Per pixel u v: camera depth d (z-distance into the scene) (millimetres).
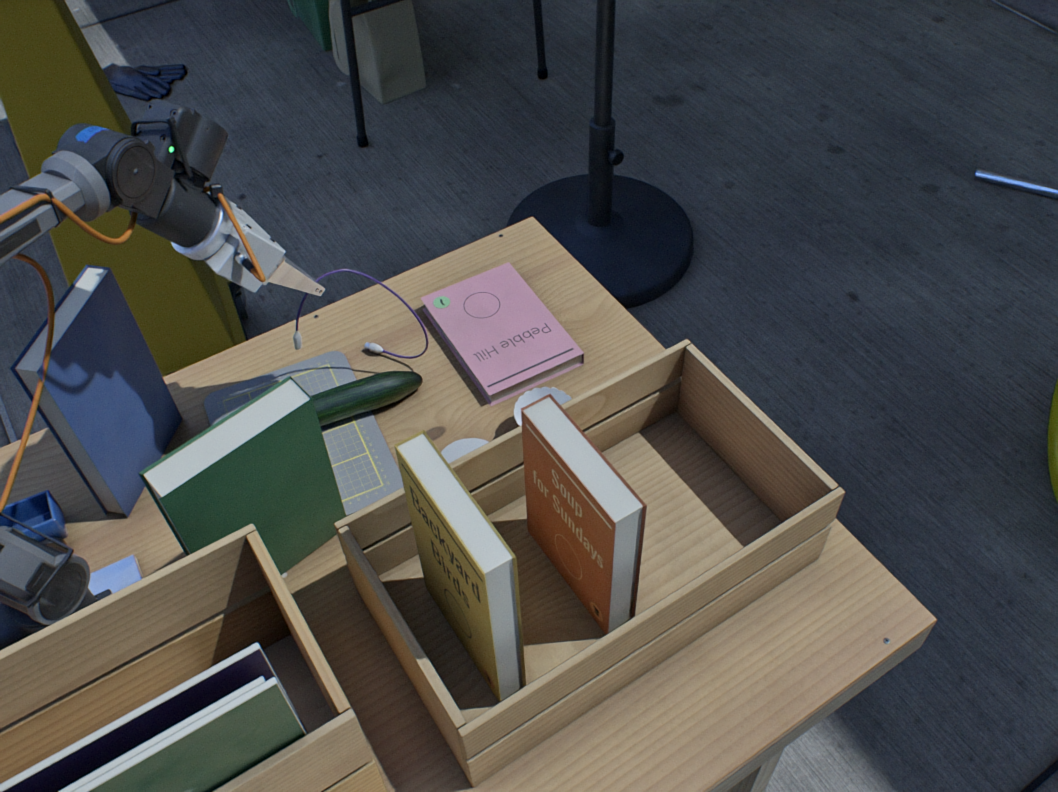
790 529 889
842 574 990
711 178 2612
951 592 1799
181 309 1899
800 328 2244
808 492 947
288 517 943
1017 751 1607
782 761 1602
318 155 2703
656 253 2330
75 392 926
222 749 624
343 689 918
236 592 849
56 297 2346
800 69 2953
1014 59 2972
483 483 992
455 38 3097
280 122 2809
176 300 1882
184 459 818
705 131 2751
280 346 1208
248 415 847
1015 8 3171
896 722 1642
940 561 1842
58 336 899
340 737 711
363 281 2368
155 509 1053
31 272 2406
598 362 1184
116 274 1797
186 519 832
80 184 753
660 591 967
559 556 957
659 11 3190
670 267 2308
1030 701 1662
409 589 973
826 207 2526
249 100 2885
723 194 2567
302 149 2722
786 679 918
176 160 854
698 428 1086
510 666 855
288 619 780
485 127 2779
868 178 2602
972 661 1711
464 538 738
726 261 2396
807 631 950
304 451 896
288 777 705
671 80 2923
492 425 1122
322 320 1237
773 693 909
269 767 681
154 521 1043
